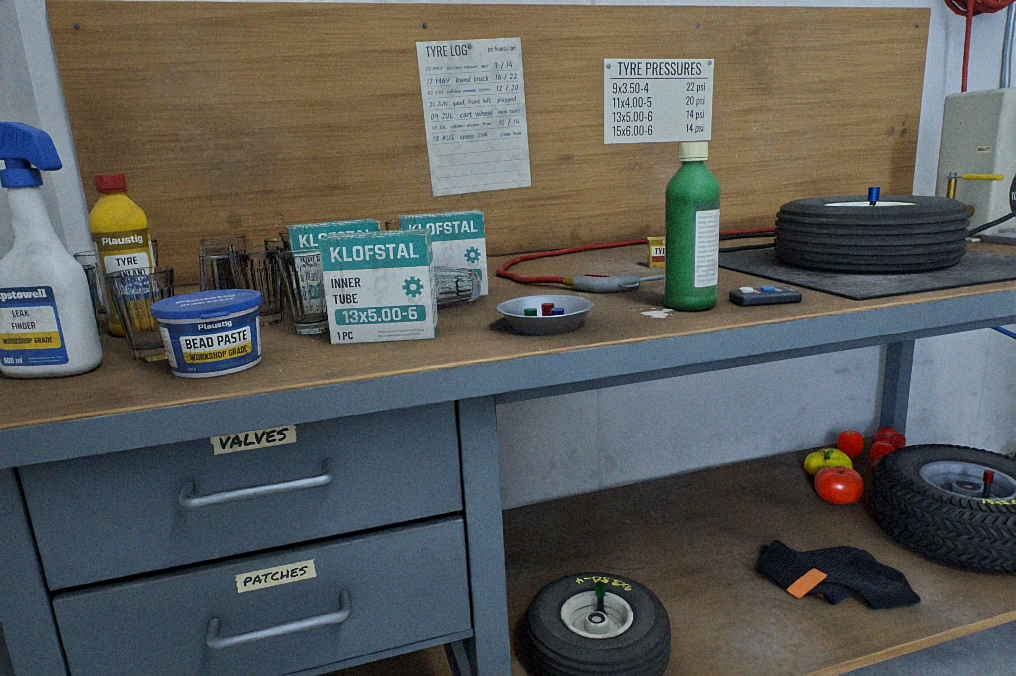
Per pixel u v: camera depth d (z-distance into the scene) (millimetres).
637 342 768
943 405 1966
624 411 1657
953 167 1334
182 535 714
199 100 1218
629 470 1701
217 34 1203
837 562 1299
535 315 827
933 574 1256
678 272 866
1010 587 1210
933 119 1722
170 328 692
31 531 673
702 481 1646
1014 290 919
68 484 669
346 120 1298
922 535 1285
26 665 696
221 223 1276
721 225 1588
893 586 1200
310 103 1272
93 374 740
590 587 1144
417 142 1345
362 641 805
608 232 1509
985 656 1416
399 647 825
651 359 778
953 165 1333
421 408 758
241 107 1240
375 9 1267
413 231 806
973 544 1231
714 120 1521
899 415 1795
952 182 1280
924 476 1373
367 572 786
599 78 1422
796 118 1580
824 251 1036
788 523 1447
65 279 712
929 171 1756
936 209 985
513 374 732
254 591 751
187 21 1185
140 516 697
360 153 1319
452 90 1340
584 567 1332
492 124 1379
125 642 723
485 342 784
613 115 1449
